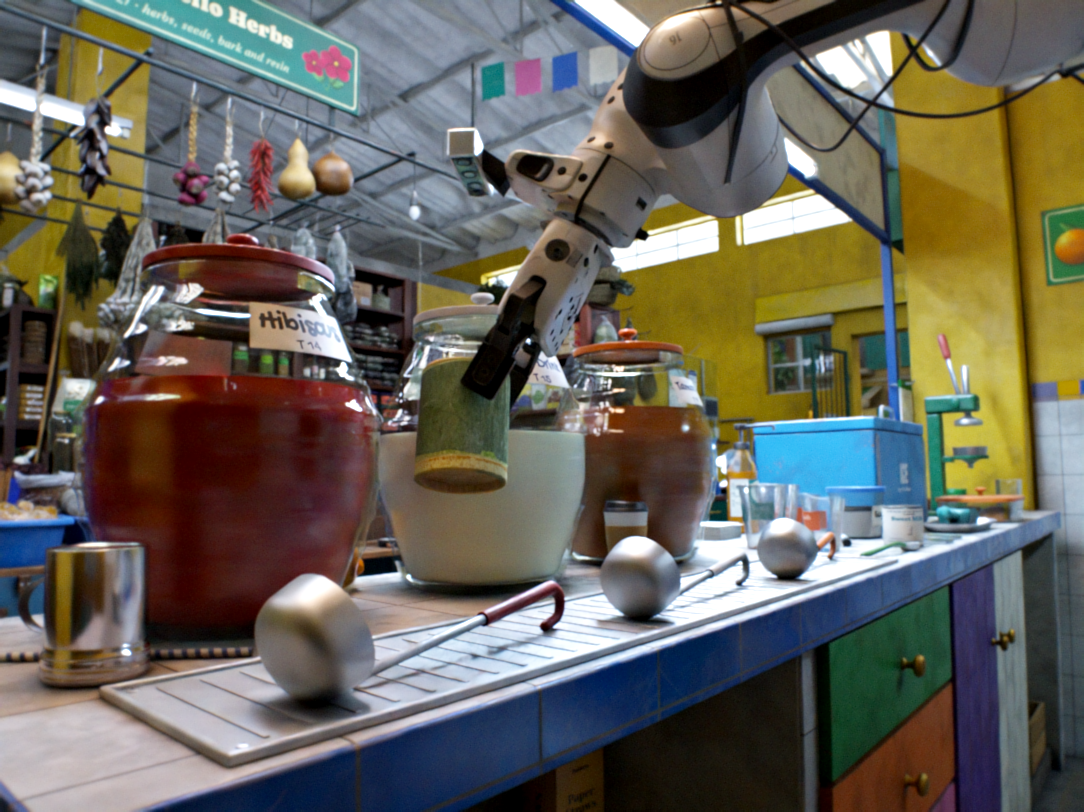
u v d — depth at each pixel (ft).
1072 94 9.245
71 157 16.770
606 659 1.943
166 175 32.164
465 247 37.953
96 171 8.795
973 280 9.516
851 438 6.018
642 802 3.393
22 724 1.411
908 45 1.887
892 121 12.000
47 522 8.066
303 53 11.012
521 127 27.136
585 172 2.087
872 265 24.842
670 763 3.311
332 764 1.286
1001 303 9.288
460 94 26.215
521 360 2.337
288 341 2.262
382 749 1.366
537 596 2.201
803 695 2.945
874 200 9.821
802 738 2.932
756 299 27.305
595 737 1.835
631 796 3.434
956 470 9.530
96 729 1.391
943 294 9.747
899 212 11.419
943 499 7.018
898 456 6.325
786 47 1.671
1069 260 9.192
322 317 2.425
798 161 7.363
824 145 8.515
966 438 9.474
